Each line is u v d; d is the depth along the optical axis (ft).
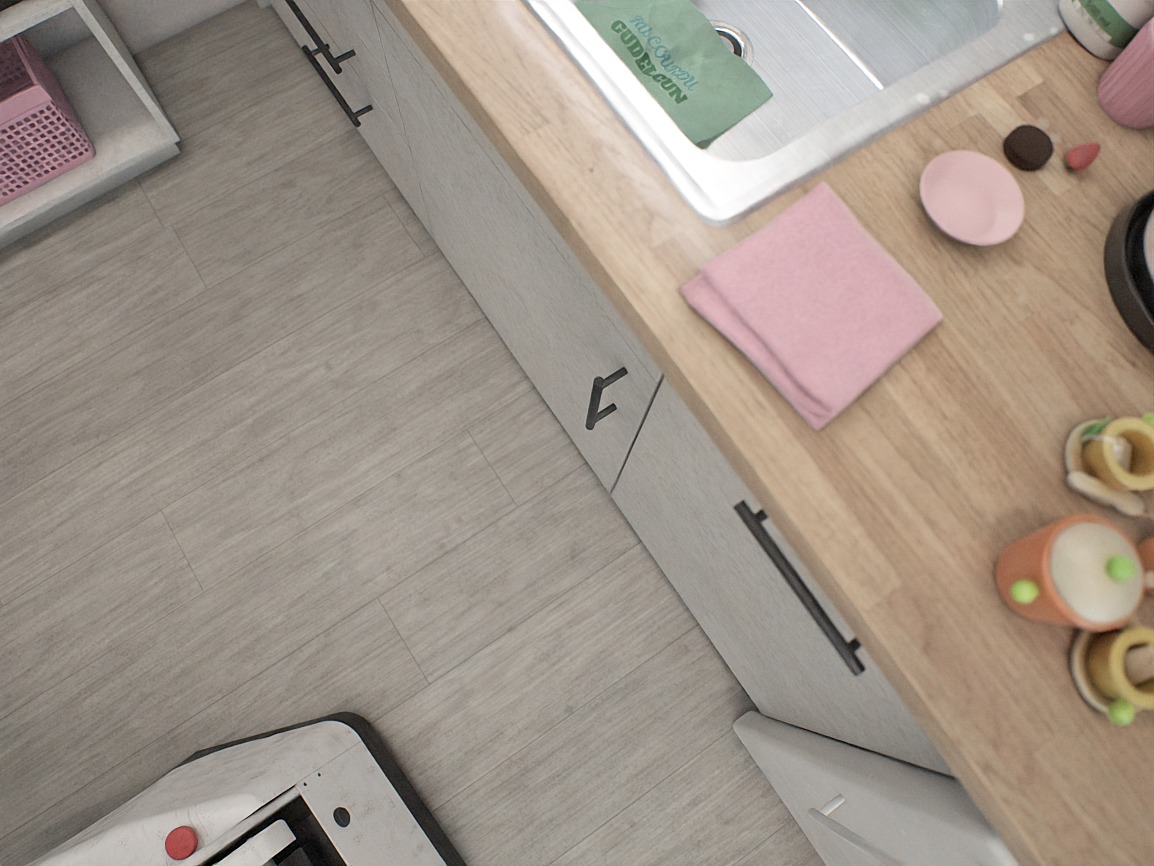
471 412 4.856
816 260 1.847
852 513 1.714
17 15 3.753
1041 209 1.974
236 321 4.961
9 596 4.396
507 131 1.961
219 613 4.433
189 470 4.666
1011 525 1.722
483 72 2.012
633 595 4.577
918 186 1.974
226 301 4.998
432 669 4.403
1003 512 1.730
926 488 1.738
